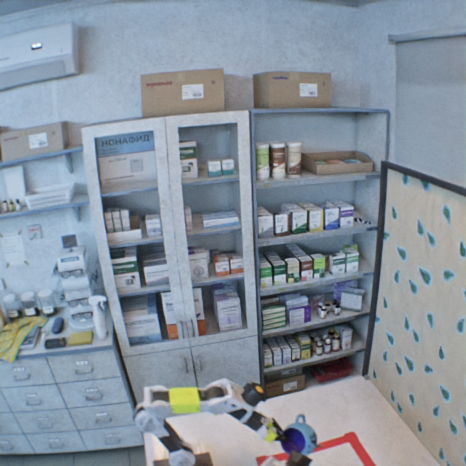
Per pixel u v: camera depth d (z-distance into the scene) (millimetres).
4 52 1478
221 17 1968
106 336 1961
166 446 1003
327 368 2960
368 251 2561
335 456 1247
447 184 1007
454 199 1015
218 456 1257
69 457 2102
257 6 2001
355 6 2164
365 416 1428
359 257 2666
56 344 1871
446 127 1691
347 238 2735
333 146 2459
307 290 2783
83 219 2137
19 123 1808
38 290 2178
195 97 1784
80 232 2156
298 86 1957
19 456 2011
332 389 1592
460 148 1630
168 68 1992
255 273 2234
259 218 2135
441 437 1146
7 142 1644
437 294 1142
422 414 1257
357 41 2260
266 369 2506
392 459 1208
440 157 1777
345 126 2435
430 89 1737
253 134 1925
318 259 2345
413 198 1202
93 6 1709
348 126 2441
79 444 2087
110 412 2072
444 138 1721
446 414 1122
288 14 2072
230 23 1997
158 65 1968
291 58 2184
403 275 1316
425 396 1236
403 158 2073
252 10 2003
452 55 1528
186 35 1950
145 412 956
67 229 2122
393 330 1415
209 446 1301
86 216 2137
